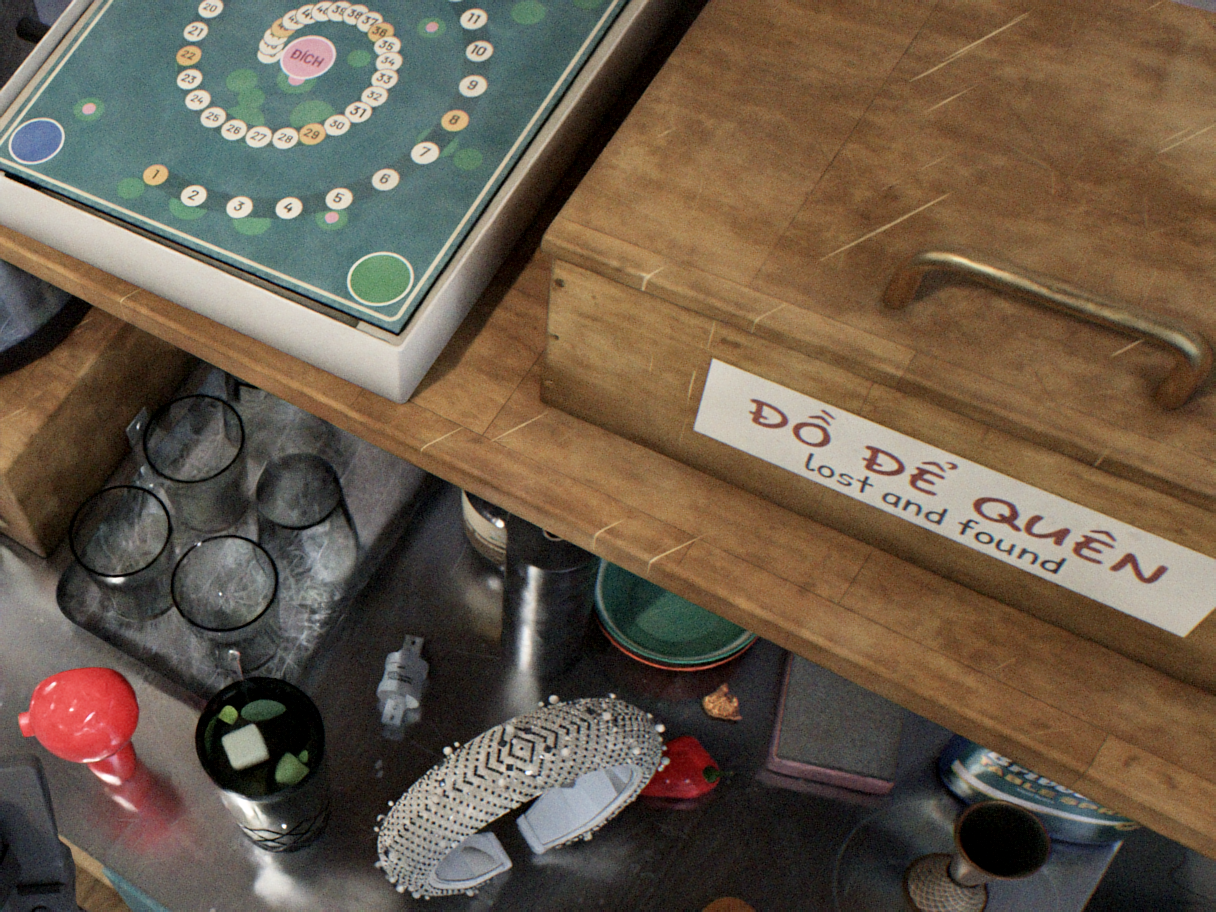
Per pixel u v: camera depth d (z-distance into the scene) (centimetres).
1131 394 47.6
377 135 68.4
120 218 70.1
